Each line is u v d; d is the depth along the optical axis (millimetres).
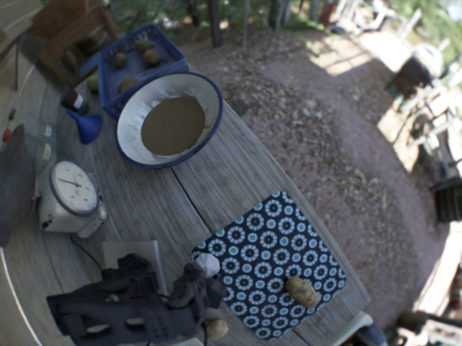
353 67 1757
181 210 346
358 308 266
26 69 206
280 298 288
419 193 1213
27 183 117
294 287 270
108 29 439
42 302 93
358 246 1095
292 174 1276
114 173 367
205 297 178
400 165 1329
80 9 249
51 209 176
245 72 1617
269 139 1360
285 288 296
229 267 311
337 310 271
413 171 1312
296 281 278
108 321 84
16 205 83
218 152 387
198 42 1805
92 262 292
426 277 885
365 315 244
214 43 1655
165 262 311
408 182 1265
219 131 403
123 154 293
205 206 350
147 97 369
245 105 1459
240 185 365
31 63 232
